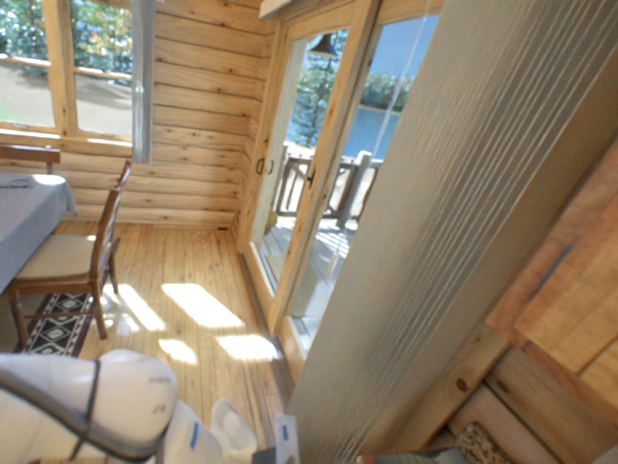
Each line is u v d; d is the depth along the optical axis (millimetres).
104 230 1326
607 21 355
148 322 1815
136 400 235
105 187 2676
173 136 2583
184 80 2394
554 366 269
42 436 191
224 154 2763
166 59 2309
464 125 522
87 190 2660
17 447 181
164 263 2378
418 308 598
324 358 934
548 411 481
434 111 587
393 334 658
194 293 2116
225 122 2619
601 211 233
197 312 1955
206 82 2433
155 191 2797
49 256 1510
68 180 2570
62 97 2256
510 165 450
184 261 2446
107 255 1712
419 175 611
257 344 1797
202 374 1562
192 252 2583
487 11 507
